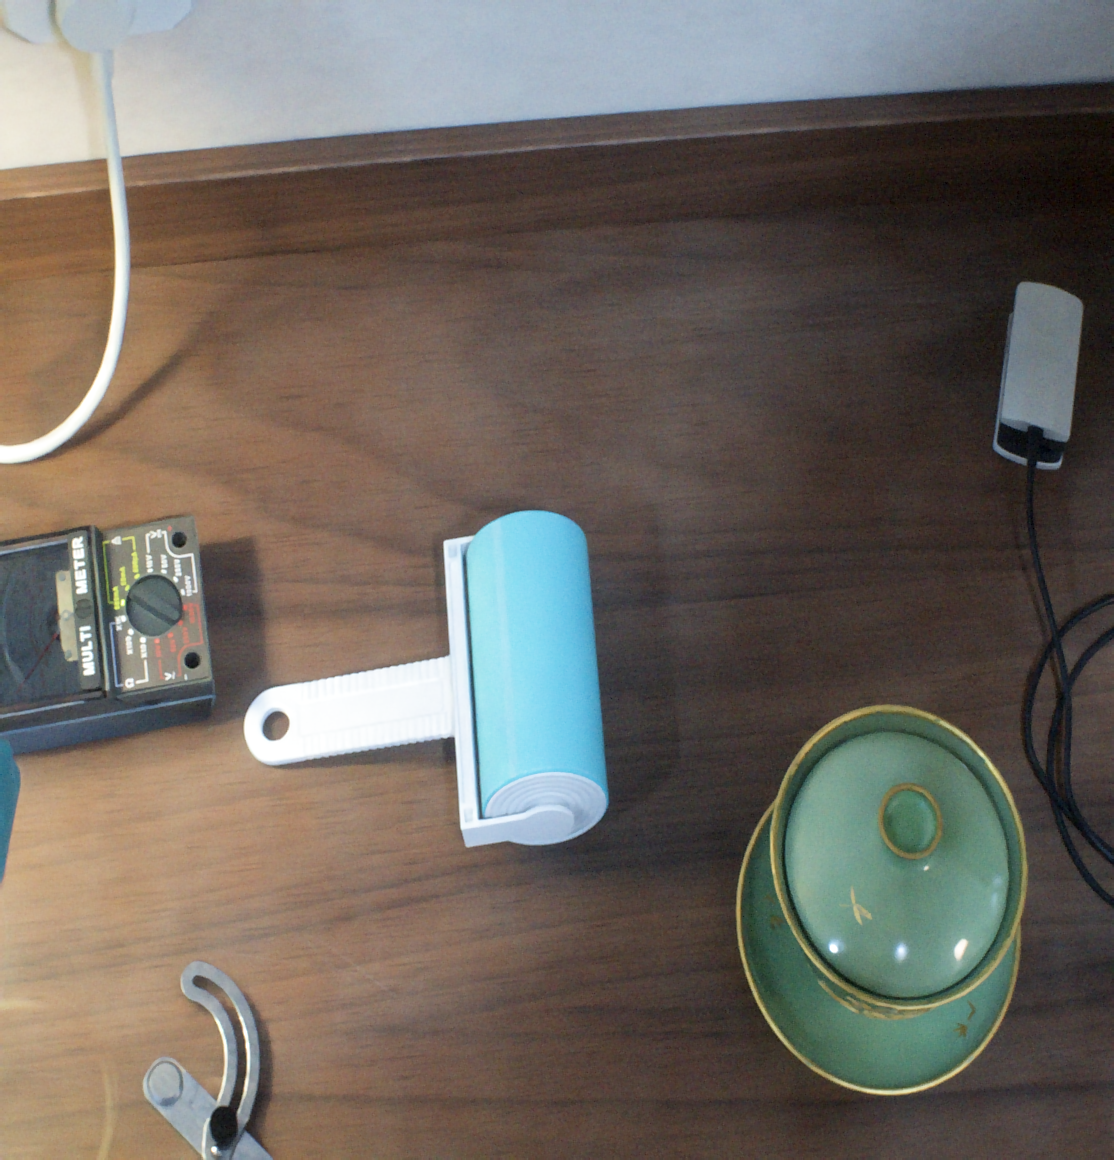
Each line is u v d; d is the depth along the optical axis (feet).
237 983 3.498
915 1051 3.473
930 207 4.085
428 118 3.881
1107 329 4.013
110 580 3.637
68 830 3.573
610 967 3.540
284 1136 3.416
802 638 3.761
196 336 3.909
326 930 3.537
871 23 3.854
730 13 3.800
